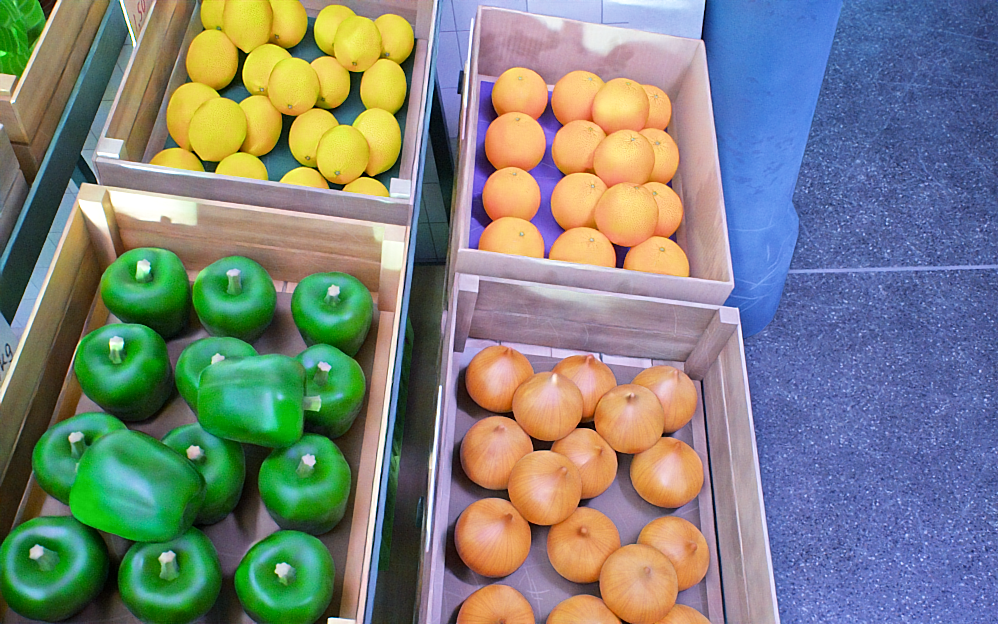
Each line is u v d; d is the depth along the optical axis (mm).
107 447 689
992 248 1858
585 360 958
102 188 848
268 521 821
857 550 1542
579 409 922
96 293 926
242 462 779
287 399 736
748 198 1492
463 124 1044
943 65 2155
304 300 860
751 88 1311
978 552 1524
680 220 1122
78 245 853
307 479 768
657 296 1012
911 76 2145
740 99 1336
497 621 798
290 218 876
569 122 1207
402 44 1128
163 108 1073
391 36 1121
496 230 1039
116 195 859
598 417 933
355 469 861
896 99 2109
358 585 803
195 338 910
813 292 1836
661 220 1102
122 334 811
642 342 1028
